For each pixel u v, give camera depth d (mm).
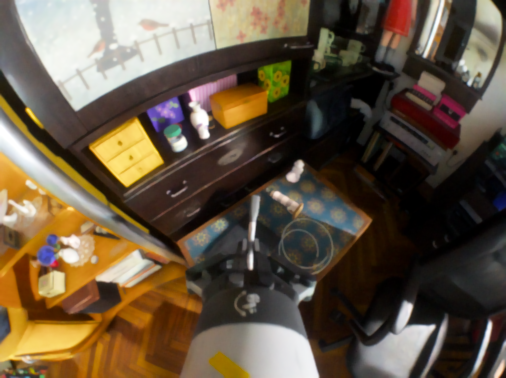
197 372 51
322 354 737
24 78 126
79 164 466
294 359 55
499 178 457
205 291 125
